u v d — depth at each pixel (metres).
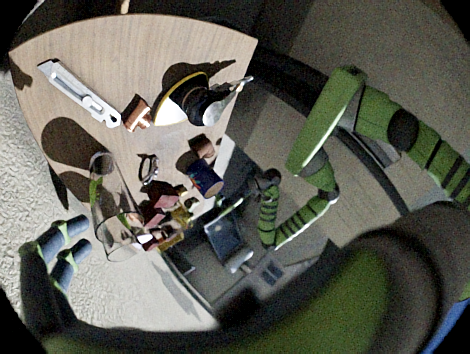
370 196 0.788
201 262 4.083
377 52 0.380
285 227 0.659
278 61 0.564
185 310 0.544
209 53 0.206
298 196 1.303
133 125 0.187
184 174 0.448
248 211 5.088
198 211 0.788
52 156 0.091
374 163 0.403
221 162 2.431
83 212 0.206
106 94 0.129
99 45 0.069
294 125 1.078
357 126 0.293
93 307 0.064
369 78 0.518
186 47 0.168
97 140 0.162
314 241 3.470
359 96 0.238
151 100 0.203
